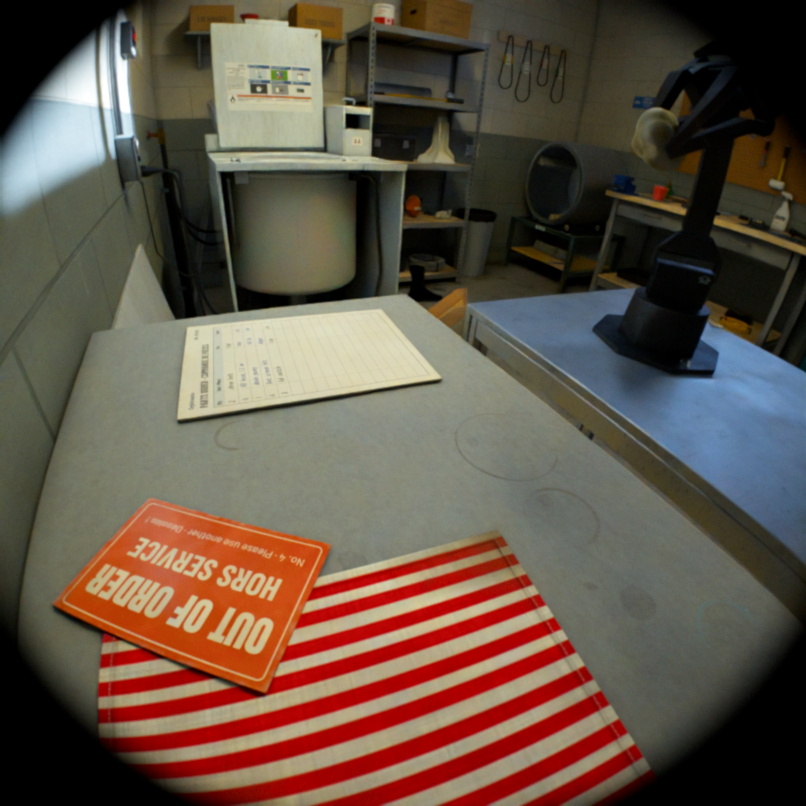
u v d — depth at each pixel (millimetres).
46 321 376
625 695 206
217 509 301
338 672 210
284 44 1553
